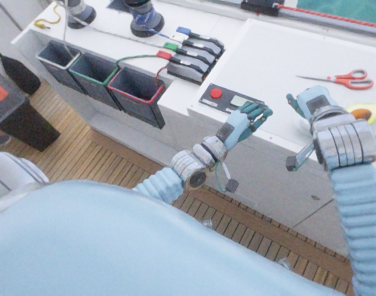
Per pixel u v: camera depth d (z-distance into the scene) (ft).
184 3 3.494
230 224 4.710
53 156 6.113
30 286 0.325
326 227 3.266
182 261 0.353
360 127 1.098
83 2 3.662
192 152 1.791
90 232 0.376
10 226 0.407
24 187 0.621
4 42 6.120
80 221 0.394
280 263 3.573
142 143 5.464
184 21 3.413
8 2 5.837
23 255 0.357
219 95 2.560
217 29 3.233
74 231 0.378
